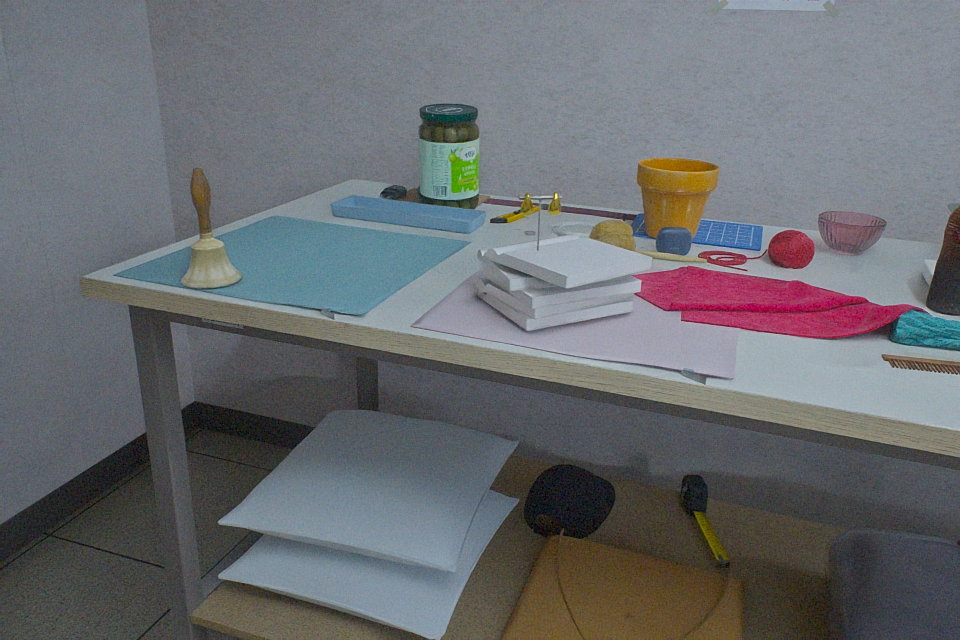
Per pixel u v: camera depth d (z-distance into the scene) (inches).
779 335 40.46
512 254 39.43
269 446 93.11
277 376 89.90
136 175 81.23
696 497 66.38
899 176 61.90
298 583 53.91
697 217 55.36
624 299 41.41
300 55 75.36
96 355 79.95
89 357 79.14
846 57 60.36
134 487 84.64
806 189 64.41
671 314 42.51
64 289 75.02
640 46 64.92
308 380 88.59
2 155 67.08
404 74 72.52
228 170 82.56
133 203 81.41
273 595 56.51
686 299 43.84
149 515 80.21
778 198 65.35
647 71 65.39
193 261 43.74
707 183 53.73
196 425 96.35
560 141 69.78
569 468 66.03
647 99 66.13
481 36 68.98
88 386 79.62
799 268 51.38
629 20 64.53
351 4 71.96
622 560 58.68
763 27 61.51
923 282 49.47
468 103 71.41
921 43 58.53
